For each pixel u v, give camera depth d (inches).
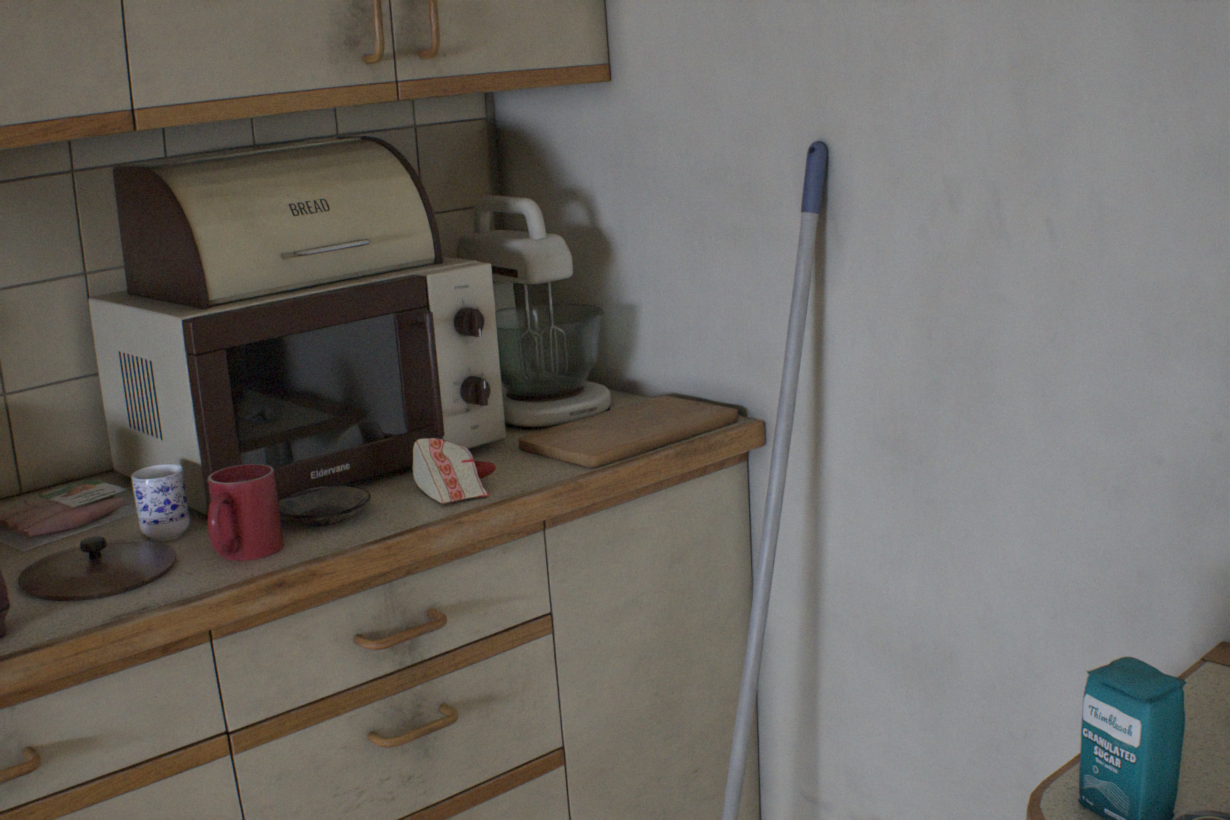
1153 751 47.33
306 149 78.67
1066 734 71.34
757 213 80.40
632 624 80.69
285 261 72.88
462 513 70.12
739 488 85.06
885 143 72.42
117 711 60.11
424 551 68.30
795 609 84.92
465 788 74.14
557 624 76.86
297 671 66.19
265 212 72.86
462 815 74.26
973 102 67.74
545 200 94.68
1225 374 60.57
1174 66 59.16
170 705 61.86
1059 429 68.07
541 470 76.52
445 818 73.40
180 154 81.79
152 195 71.95
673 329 87.86
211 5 68.90
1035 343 68.11
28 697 57.11
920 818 80.53
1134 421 64.72
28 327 77.03
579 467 76.60
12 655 55.18
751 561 86.98
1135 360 64.01
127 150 79.49
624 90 86.51
